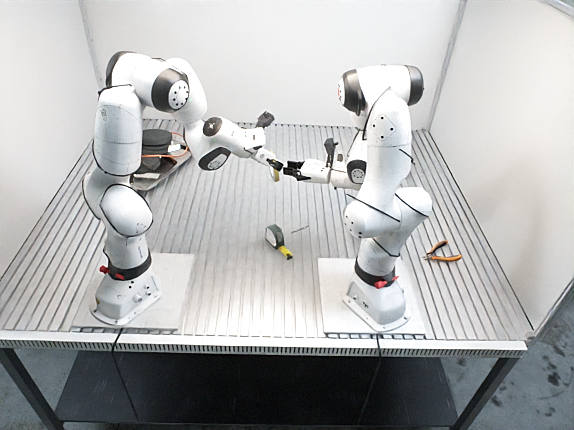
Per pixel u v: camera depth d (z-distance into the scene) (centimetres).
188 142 141.6
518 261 141.2
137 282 124.8
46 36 158.3
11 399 196.6
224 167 192.8
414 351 126.0
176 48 198.5
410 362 197.0
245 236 157.1
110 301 122.2
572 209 116.1
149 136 185.9
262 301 136.2
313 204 173.8
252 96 214.3
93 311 126.2
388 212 109.7
